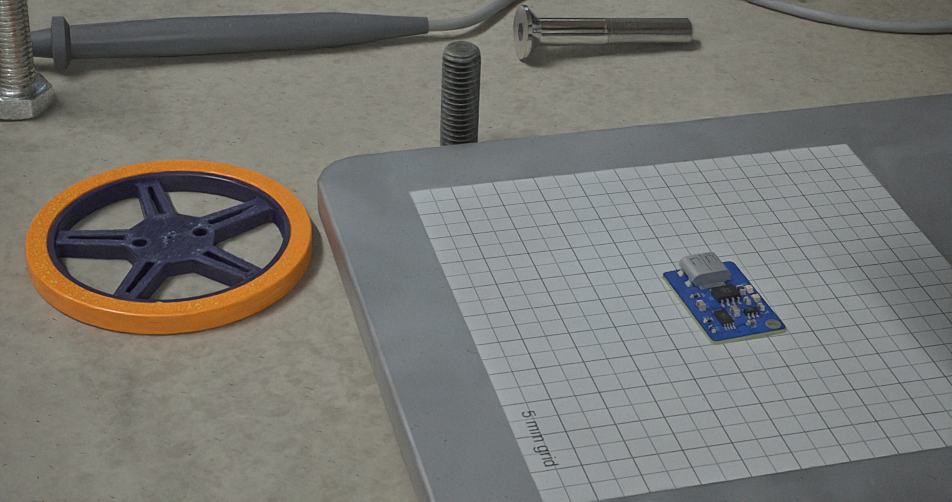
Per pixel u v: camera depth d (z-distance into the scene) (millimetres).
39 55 475
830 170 421
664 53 499
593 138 431
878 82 488
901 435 338
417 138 454
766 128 438
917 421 342
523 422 338
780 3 522
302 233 405
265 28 485
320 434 353
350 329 384
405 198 405
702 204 407
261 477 342
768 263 387
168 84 475
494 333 362
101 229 414
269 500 336
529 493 321
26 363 370
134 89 472
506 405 342
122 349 375
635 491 322
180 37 480
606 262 385
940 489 325
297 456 348
